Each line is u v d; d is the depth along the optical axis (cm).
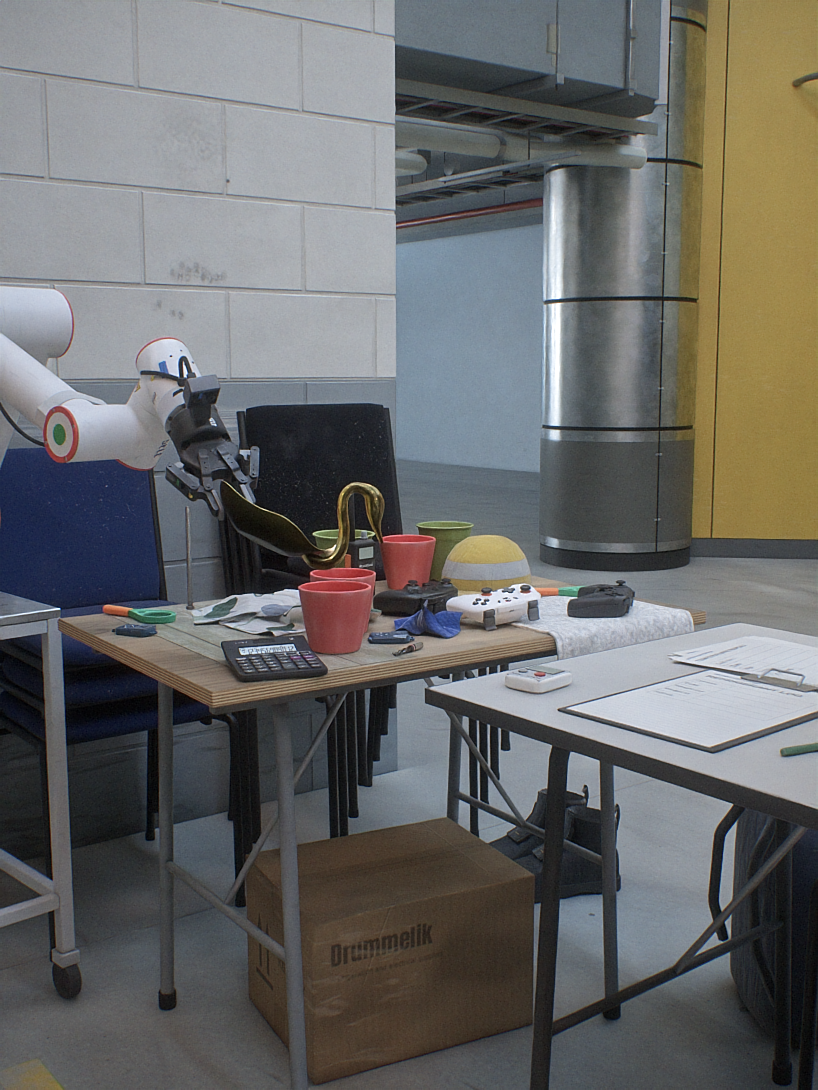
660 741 139.1
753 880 165.5
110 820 303.7
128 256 290.1
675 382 702.7
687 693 158.1
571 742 142.7
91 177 282.7
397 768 356.7
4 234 272.3
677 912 262.8
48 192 277.1
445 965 208.1
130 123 286.8
